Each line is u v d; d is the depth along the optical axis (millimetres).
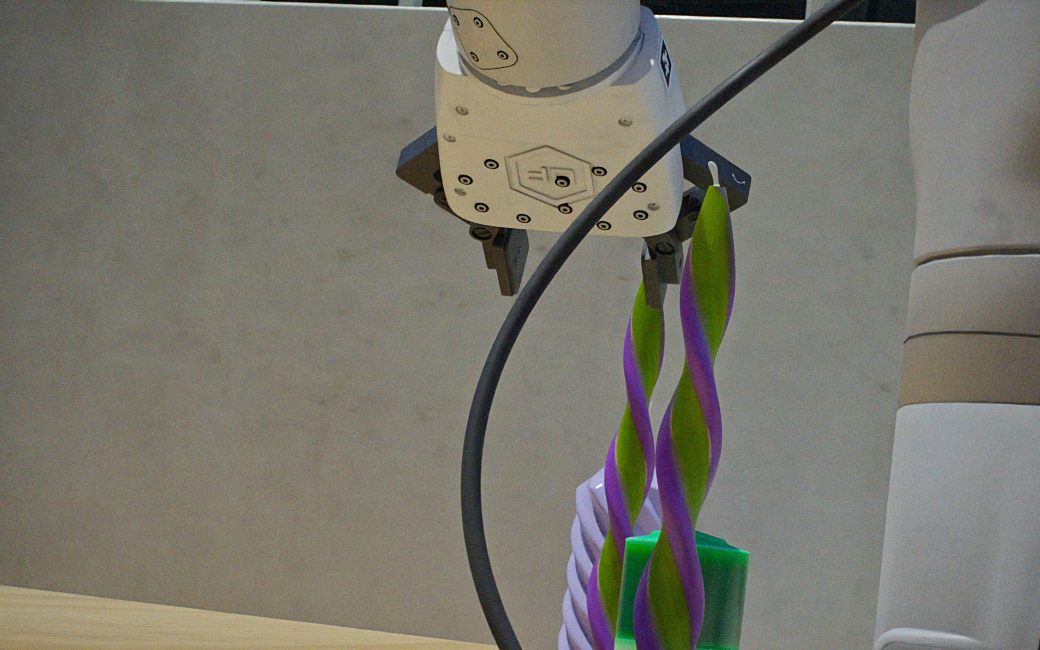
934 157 489
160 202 1695
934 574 464
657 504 1404
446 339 1616
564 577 1569
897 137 1542
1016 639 448
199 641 692
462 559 1592
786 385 1542
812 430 1533
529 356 1597
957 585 458
